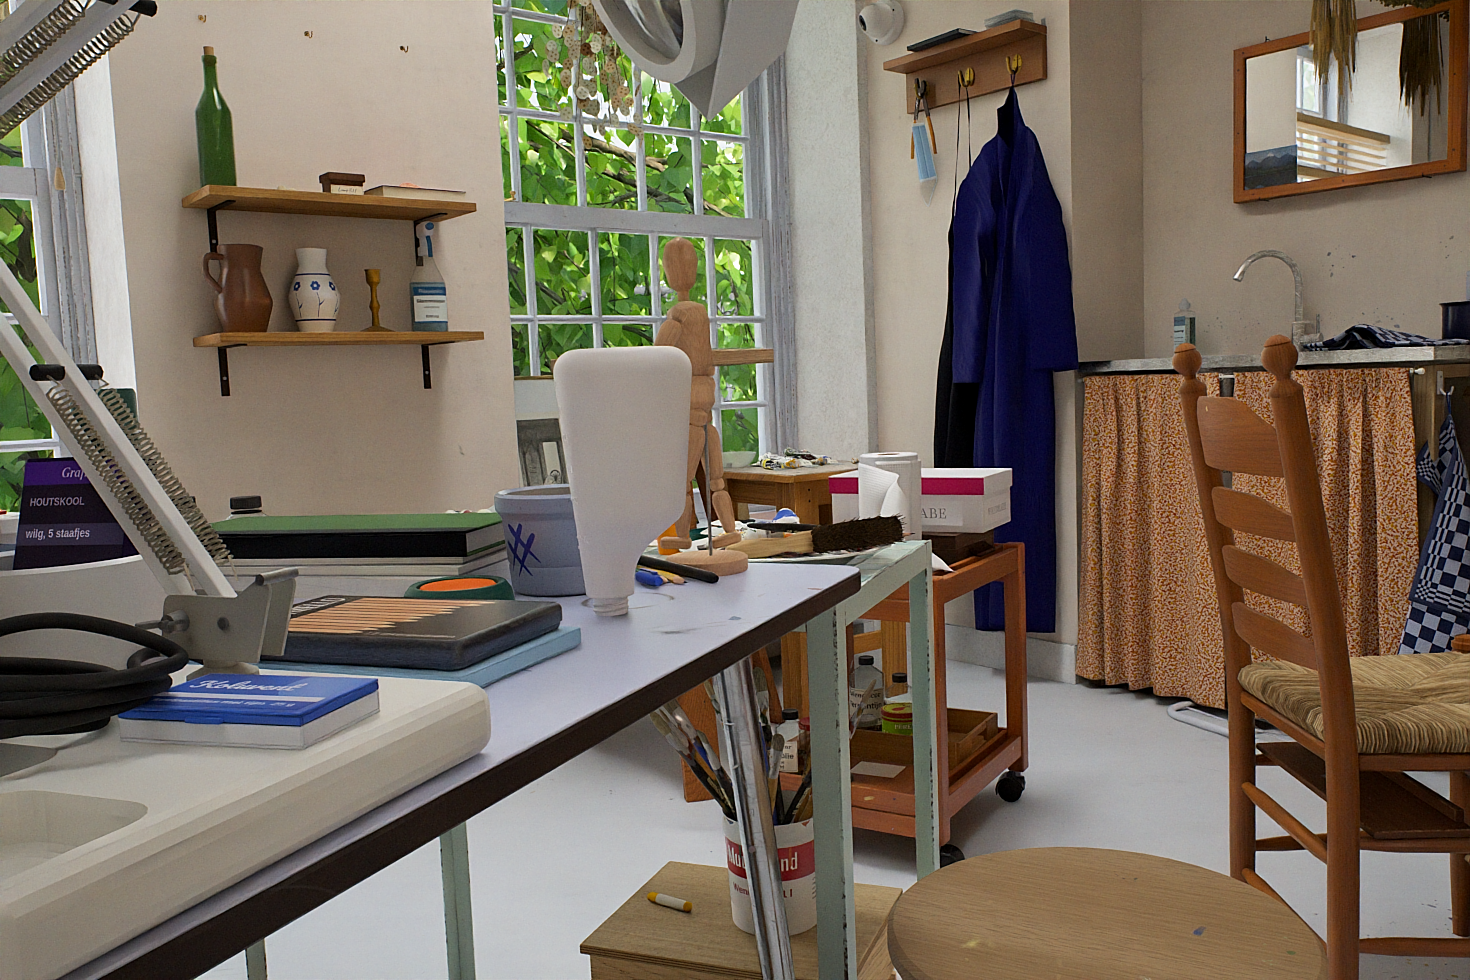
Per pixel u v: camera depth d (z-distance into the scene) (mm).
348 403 2855
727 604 918
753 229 4128
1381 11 3011
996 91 3493
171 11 2572
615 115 3295
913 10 3719
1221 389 3065
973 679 3563
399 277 2921
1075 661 3450
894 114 3816
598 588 883
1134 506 3214
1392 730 1486
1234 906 973
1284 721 1659
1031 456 3403
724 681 1031
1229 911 965
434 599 811
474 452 3069
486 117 3049
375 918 2099
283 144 2733
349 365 2853
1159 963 886
